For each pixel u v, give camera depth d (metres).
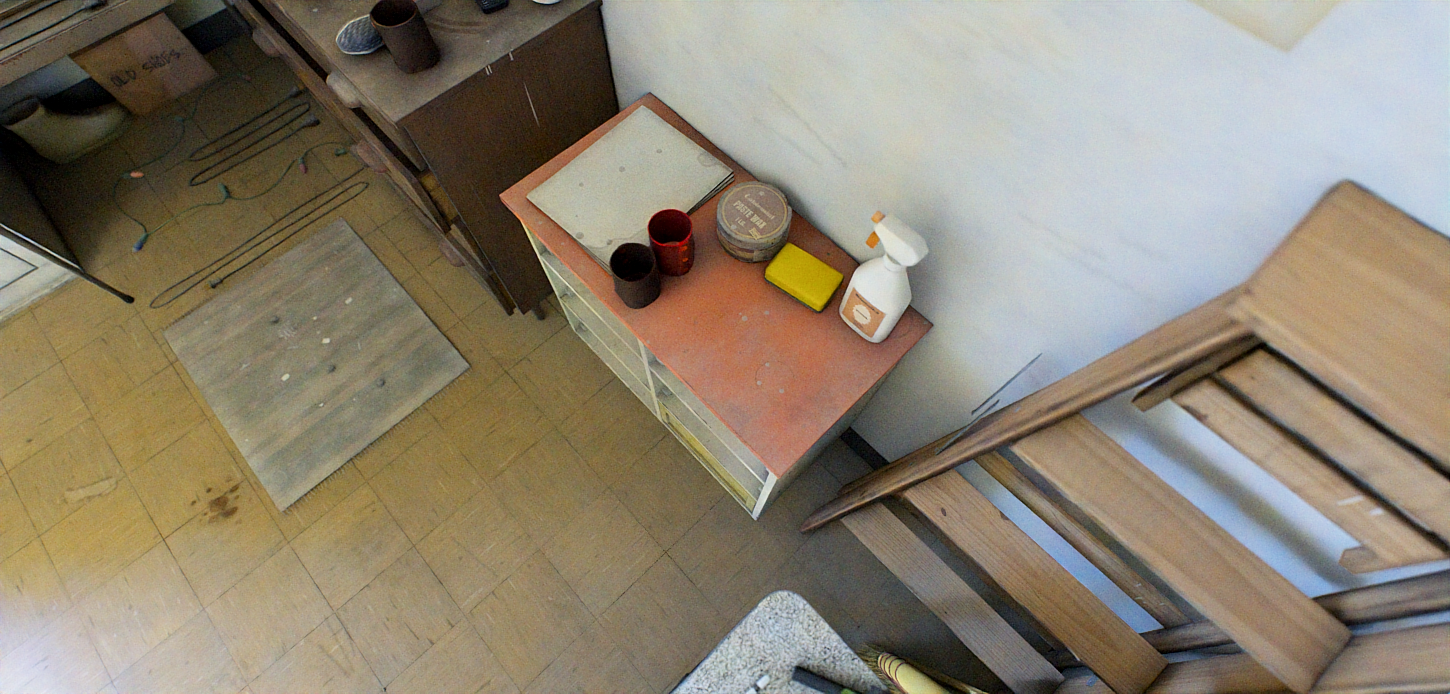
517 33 1.070
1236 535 0.816
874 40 0.727
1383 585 0.653
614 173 1.115
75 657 1.467
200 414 1.709
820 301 0.986
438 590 1.528
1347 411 0.548
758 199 1.030
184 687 1.443
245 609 1.510
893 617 1.506
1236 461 0.736
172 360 1.773
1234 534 0.817
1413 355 0.430
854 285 0.914
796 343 0.994
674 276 1.043
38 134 1.947
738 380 0.968
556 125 1.272
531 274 1.572
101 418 1.703
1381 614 0.643
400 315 1.827
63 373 1.756
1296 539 0.745
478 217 1.295
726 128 1.098
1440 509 0.539
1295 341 0.443
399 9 0.996
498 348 1.790
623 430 1.693
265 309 1.834
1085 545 1.000
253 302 1.843
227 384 1.739
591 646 1.479
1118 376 0.600
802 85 0.873
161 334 1.806
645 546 1.571
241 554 1.561
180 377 1.752
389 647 1.477
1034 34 0.583
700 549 1.568
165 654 1.470
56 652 1.472
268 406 1.713
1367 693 0.607
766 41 0.869
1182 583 0.694
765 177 1.108
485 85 1.082
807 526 1.518
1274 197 0.522
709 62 1.005
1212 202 0.562
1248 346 0.588
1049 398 0.720
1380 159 0.454
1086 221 0.674
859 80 0.786
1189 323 0.557
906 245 0.780
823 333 1.001
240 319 1.820
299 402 1.718
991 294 0.865
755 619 0.822
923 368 1.133
